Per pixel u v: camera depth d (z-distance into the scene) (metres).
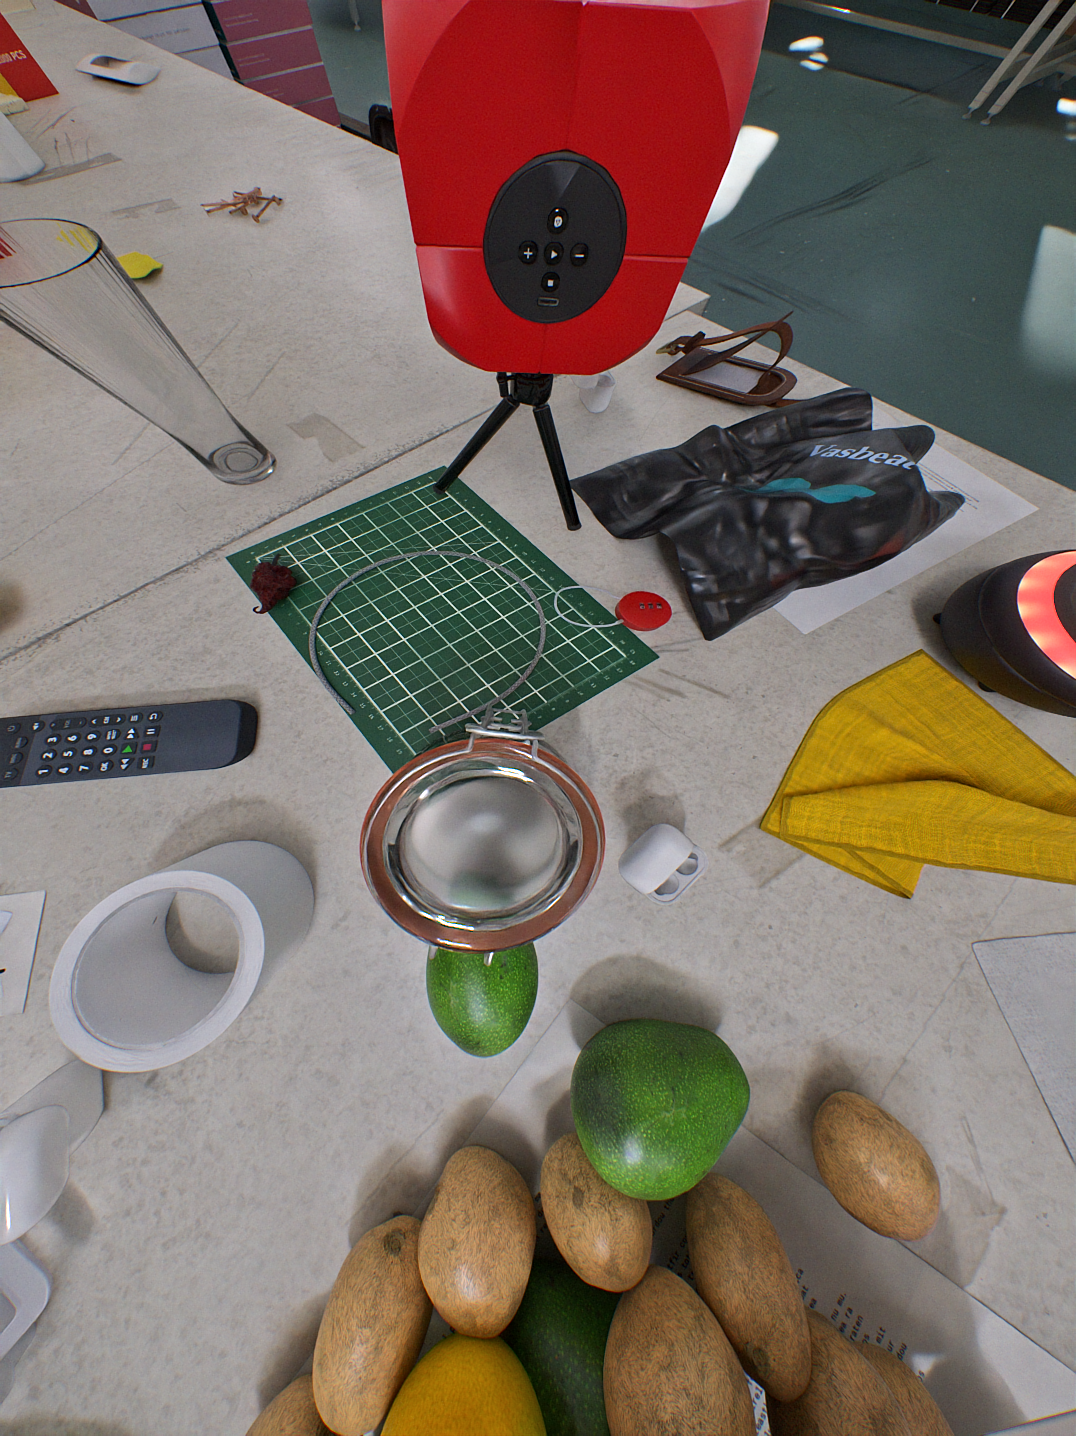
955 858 0.236
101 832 0.243
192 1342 0.170
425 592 0.304
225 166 0.556
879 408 0.388
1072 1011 0.214
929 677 0.284
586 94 0.103
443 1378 0.138
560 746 0.265
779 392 0.369
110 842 0.241
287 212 0.512
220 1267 0.178
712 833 0.246
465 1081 0.202
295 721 0.269
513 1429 0.129
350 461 0.356
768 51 2.618
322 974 0.218
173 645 0.289
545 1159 0.177
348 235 0.494
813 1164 0.192
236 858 0.215
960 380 1.429
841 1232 0.183
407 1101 0.199
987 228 1.818
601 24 0.092
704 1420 0.125
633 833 0.245
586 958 0.222
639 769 0.260
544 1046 0.207
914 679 0.283
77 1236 0.181
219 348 0.412
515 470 0.354
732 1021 0.212
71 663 0.283
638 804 0.252
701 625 0.282
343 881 0.234
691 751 0.264
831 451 0.300
